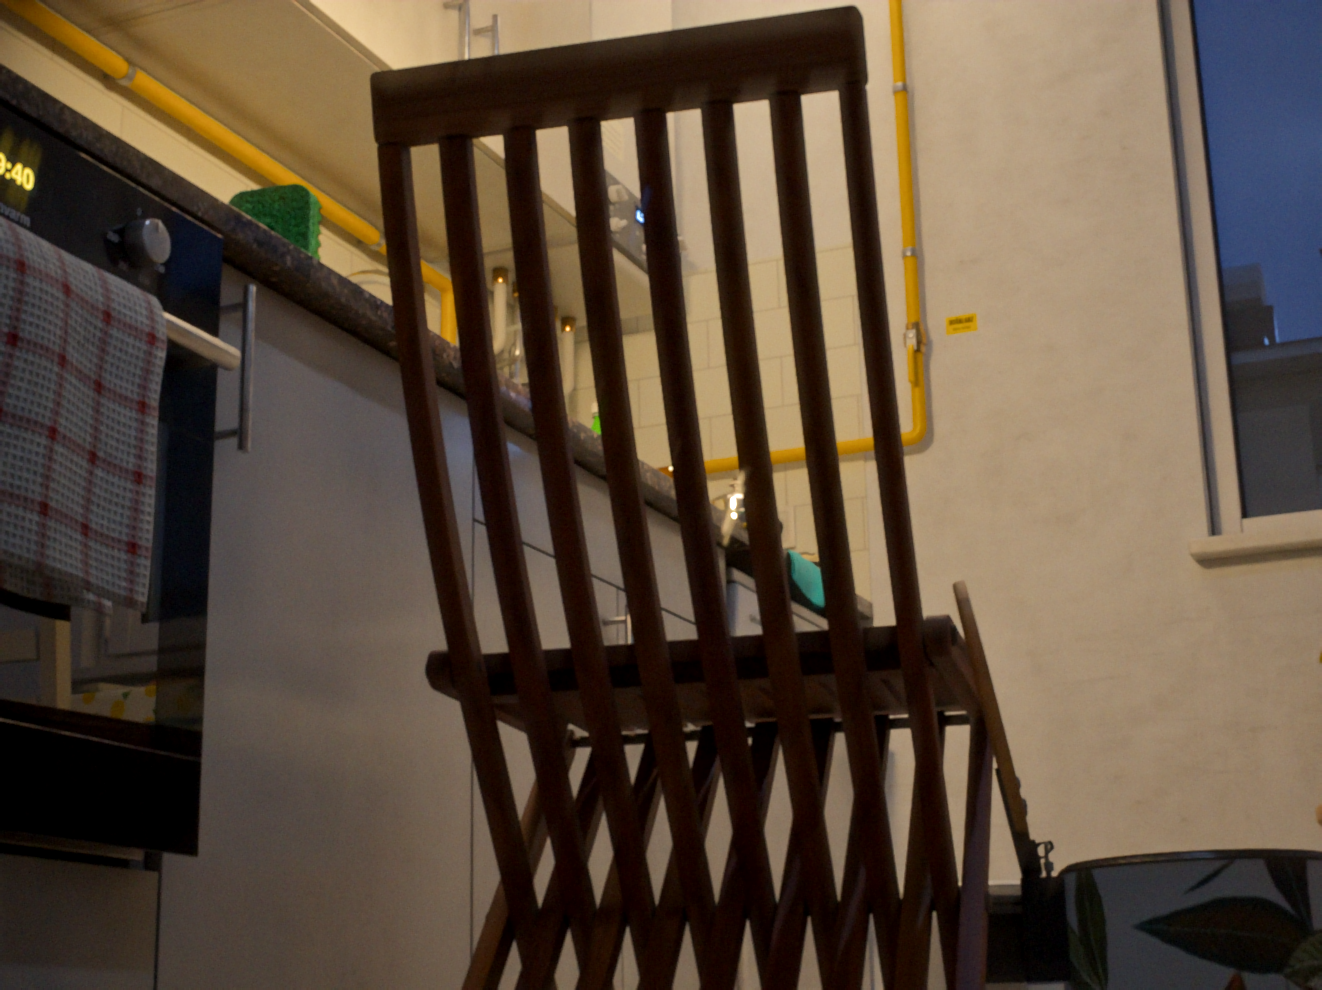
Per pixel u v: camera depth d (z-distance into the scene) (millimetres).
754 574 1633
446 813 2272
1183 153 3754
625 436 1624
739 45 1571
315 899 2011
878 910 1732
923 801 1677
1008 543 3652
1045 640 3582
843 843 3487
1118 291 3682
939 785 1669
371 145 3143
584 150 1605
